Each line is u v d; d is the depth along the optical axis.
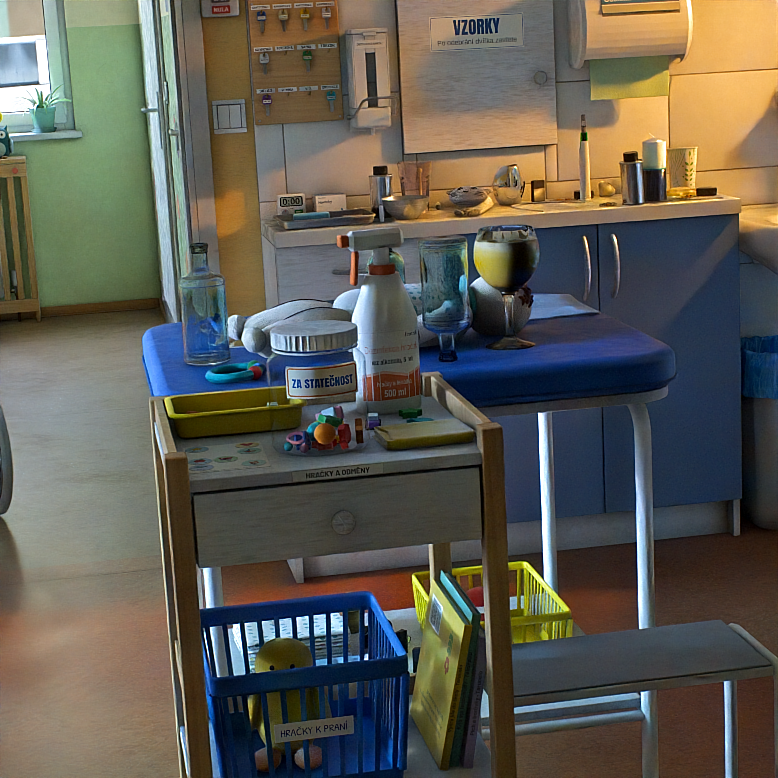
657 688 2.342
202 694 2.065
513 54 4.278
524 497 4.211
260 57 4.156
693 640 2.474
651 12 4.214
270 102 4.181
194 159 4.193
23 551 4.555
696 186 4.448
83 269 8.519
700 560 4.176
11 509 4.978
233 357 2.777
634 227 4.129
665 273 4.167
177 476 2.008
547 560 3.327
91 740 3.291
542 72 4.270
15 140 8.301
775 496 4.356
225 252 4.263
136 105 8.413
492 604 2.112
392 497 2.066
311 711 2.283
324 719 2.137
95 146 8.415
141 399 6.419
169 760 3.180
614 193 4.353
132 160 8.461
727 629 2.510
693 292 4.189
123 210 8.499
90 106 8.373
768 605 3.835
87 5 8.280
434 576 2.456
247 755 2.311
